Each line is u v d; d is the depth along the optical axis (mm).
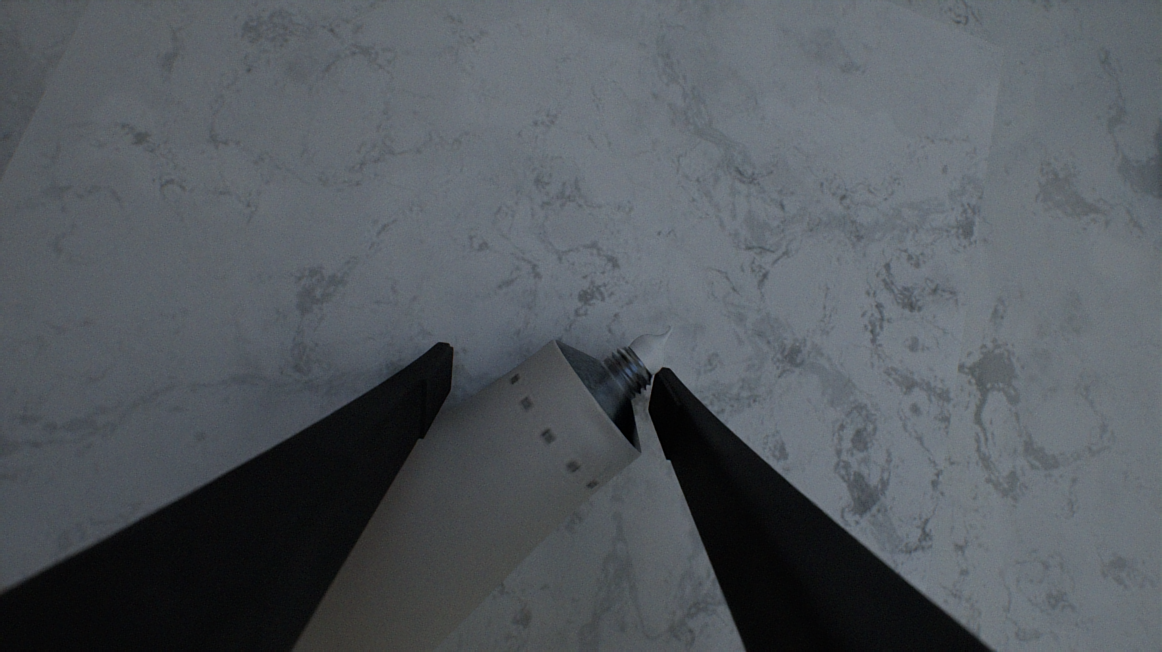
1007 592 160
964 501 162
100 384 124
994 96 183
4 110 129
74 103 131
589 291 148
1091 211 185
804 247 162
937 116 177
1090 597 165
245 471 59
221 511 51
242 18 141
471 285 143
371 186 141
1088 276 181
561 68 155
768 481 76
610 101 157
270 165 137
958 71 181
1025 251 178
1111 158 190
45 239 126
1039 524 165
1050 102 188
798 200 164
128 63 134
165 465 125
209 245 132
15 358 122
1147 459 176
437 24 150
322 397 132
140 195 131
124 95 133
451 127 147
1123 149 191
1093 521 169
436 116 147
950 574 158
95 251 128
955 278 170
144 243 130
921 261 169
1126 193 189
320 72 143
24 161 127
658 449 146
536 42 155
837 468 155
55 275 126
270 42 141
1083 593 165
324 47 144
